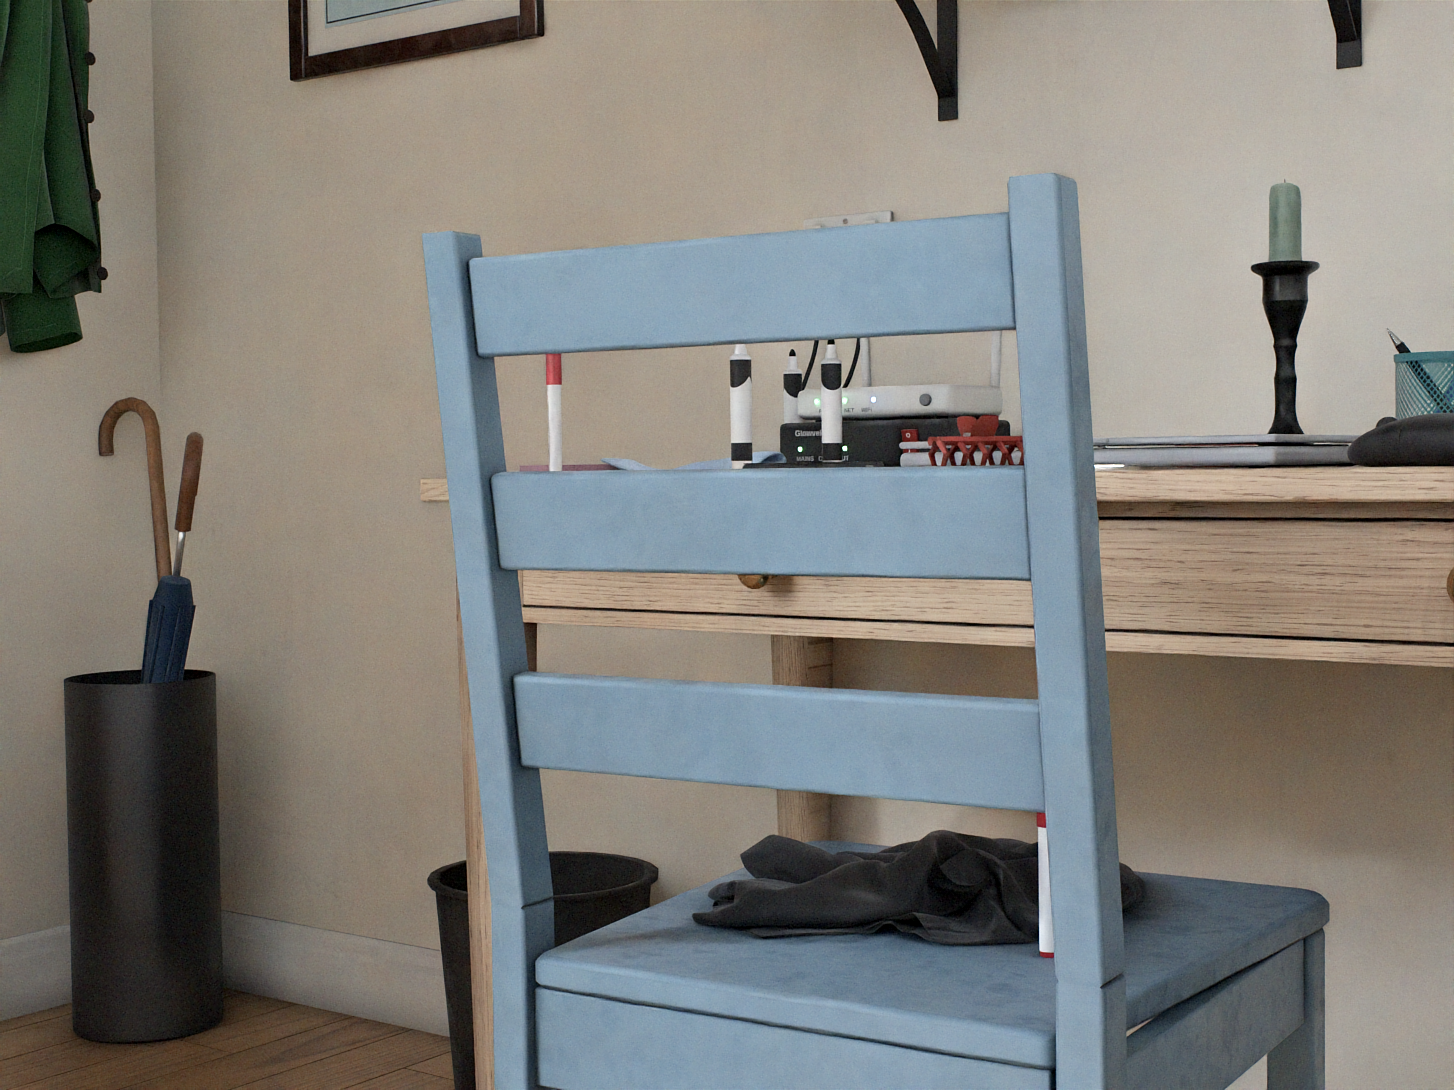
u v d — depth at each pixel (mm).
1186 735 2026
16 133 2587
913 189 2192
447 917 2224
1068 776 1033
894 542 1072
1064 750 1031
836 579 1587
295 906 2842
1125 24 2035
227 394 2886
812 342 2279
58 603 2839
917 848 1306
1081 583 1013
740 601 1644
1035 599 1025
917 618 1543
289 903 2849
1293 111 1935
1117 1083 1059
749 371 1801
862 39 2223
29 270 2577
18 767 2789
